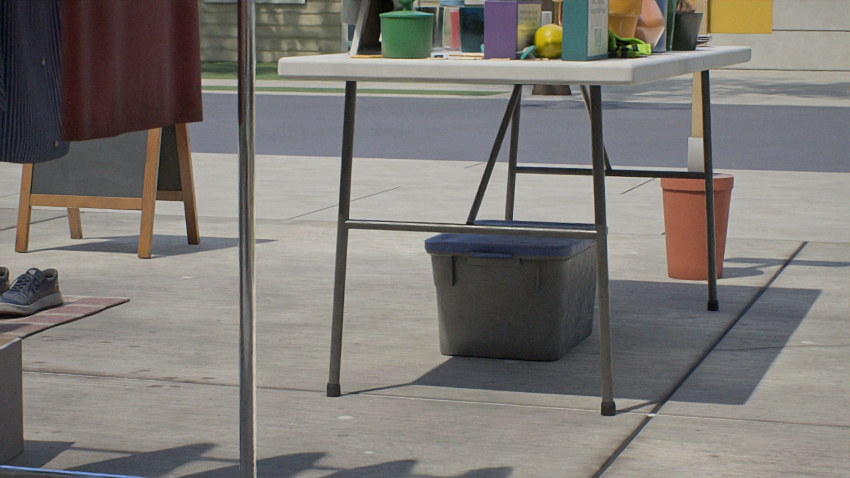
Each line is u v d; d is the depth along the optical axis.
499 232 4.073
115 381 4.380
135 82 2.773
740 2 6.009
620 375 4.491
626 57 4.172
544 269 4.606
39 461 3.612
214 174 9.694
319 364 4.603
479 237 4.761
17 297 5.227
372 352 4.766
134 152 6.533
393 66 3.943
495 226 4.077
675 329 5.135
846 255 6.691
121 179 6.535
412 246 6.860
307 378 4.430
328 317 5.294
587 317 4.952
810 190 9.059
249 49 2.738
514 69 3.870
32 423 3.938
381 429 3.904
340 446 3.751
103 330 5.060
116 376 4.440
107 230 7.280
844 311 5.458
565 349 4.729
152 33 2.808
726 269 6.314
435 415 4.040
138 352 4.745
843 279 6.100
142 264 6.341
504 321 4.664
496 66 3.880
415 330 5.092
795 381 4.433
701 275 6.049
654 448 3.752
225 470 3.552
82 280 5.967
